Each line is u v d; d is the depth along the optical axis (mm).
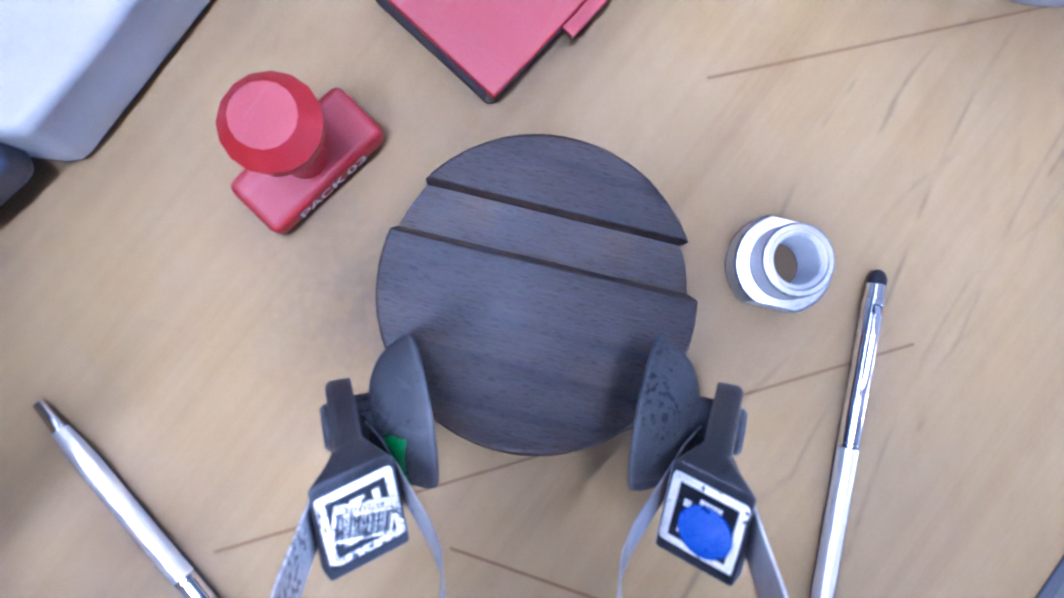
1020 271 276
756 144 270
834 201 272
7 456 248
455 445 259
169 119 256
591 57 267
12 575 247
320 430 256
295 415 255
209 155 256
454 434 259
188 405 253
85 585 248
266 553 253
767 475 266
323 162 240
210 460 253
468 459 259
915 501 270
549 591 259
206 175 256
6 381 249
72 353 251
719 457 167
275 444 254
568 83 266
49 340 250
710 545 166
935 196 275
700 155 269
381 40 262
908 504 270
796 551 266
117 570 249
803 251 261
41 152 237
